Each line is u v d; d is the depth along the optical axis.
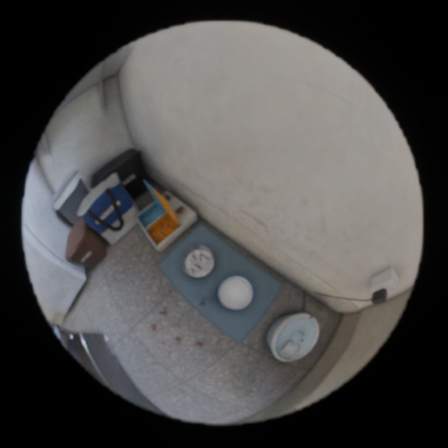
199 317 0.368
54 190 0.228
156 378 0.151
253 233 0.423
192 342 0.304
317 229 0.228
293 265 0.366
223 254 0.515
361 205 0.118
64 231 0.308
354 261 0.175
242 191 0.329
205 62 0.097
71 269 0.255
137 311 0.352
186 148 0.357
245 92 0.133
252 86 0.117
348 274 0.204
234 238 0.534
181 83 0.165
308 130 0.123
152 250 0.525
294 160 0.178
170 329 0.328
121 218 0.486
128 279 0.432
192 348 0.288
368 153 0.065
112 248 0.518
